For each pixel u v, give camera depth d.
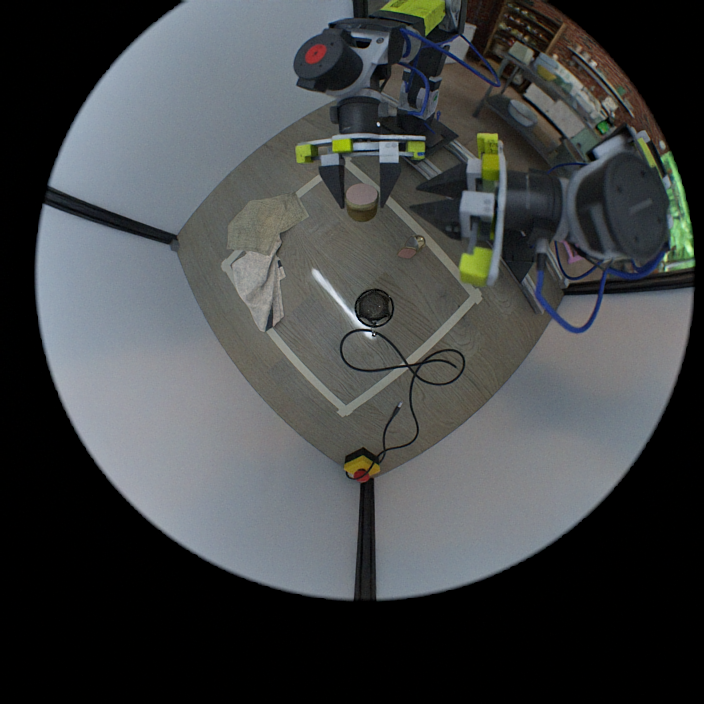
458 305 0.403
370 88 0.149
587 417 0.107
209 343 0.364
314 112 0.471
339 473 0.327
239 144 0.398
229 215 0.437
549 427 0.168
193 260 0.427
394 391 0.385
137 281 0.232
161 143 0.200
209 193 0.448
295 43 0.211
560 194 0.083
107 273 0.146
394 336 0.399
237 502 0.102
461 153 0.417
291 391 0.388
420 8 0.061
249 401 0.341
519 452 0.176
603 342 0.174
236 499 0.106
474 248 0.127
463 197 0.133
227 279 0.418
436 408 0.377
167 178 0.283
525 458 0.154
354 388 0.387
